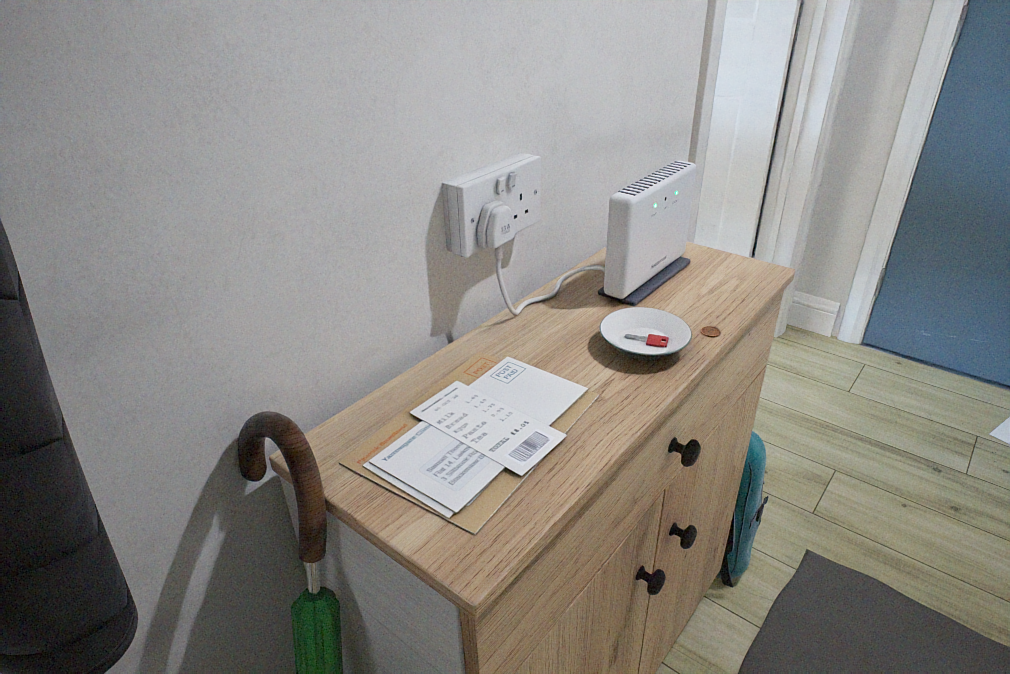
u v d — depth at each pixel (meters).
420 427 0.655
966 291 1.975
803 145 1.963
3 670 0.385
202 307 0.554
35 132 0.423
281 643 0.769
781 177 2.032
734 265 0.972
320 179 0.606
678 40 1.062
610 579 0.755
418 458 0.616
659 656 1.109
